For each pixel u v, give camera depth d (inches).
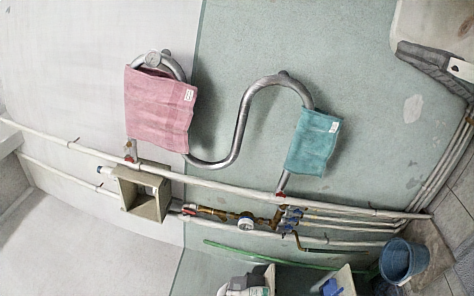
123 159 30.90
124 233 46.49
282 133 29.12
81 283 31.20
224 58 24.63
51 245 35.13
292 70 24.52
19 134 34.77
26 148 38.50
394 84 23.20
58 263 32.37
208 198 37.23
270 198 30.74
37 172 42.89
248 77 25.60
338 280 36.43
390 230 35.35
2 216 32.22
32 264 28.44
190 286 39.34
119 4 21.32
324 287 40.31
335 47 22.26
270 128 28.92
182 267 43.05
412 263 26.02
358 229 35.18
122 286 34.61
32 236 34.16
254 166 32.49
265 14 21.36
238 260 47.81
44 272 28.68
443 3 13.34
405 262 33.11
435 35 15.86
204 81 26.40
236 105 27.71
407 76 22.22
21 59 25.46
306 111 23.33
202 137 30.77
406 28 17.11
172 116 25.15
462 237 21.75
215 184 30.92
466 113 21.62
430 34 16.24
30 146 37.74
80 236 40.95
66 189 43.68
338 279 36.59
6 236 29.50
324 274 46.59
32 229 35.70
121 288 34.13
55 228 39.48
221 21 22.26
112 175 29.43
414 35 17.14
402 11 16.28
